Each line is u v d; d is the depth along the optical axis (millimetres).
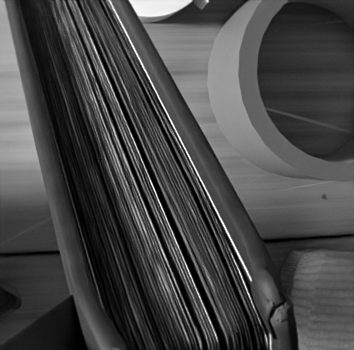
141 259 109
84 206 120
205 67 408
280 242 419
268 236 417
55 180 119
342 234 427
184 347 97
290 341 95
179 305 102
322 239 425
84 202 121
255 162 406
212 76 400
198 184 119
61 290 395
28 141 391
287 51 417
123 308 103
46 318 108
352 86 425
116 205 120
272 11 362
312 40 420
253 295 97
